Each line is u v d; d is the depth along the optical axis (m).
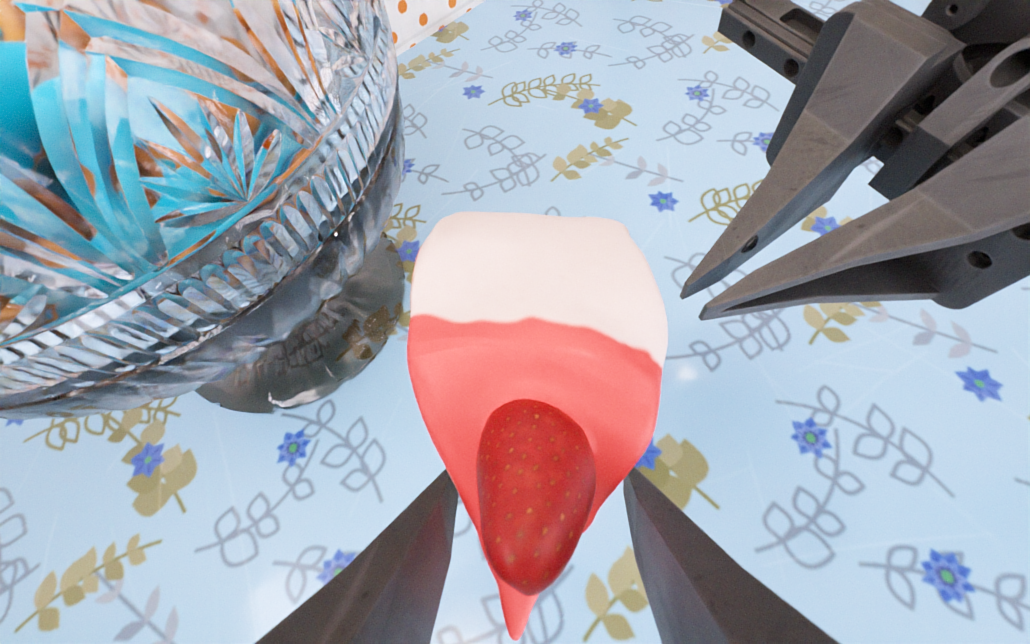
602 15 0.531
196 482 0.306
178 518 0.296
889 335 0.311
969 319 0.311
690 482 0.278
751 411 0.295
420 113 0.475
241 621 0.264
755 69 0.459
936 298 0.137
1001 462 0.267
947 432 0.278
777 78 0.449
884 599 0.241
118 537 0.294
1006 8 0.107
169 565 0.283
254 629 0.262
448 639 0.251
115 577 0.282
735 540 0.261
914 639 0.232
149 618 0.269
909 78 0.106
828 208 0.367
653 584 0.087
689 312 0.334
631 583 0.255
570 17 0.535
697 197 0.386
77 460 0.322
